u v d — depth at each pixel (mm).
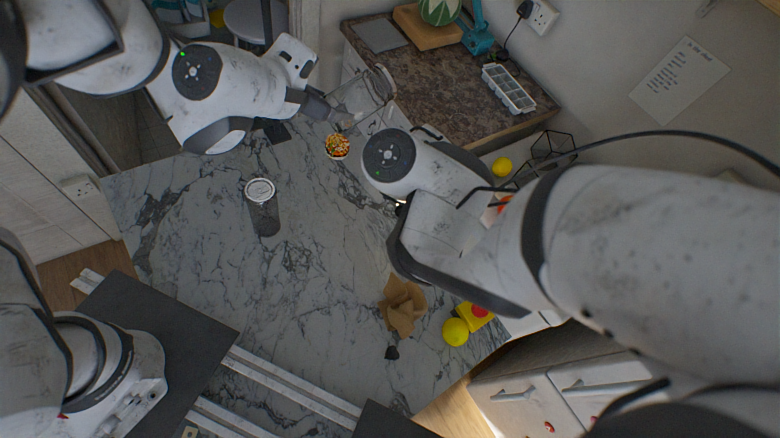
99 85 310
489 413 1513
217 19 2488
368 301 848
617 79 1163
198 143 509
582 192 220
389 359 793
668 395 186
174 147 1968
